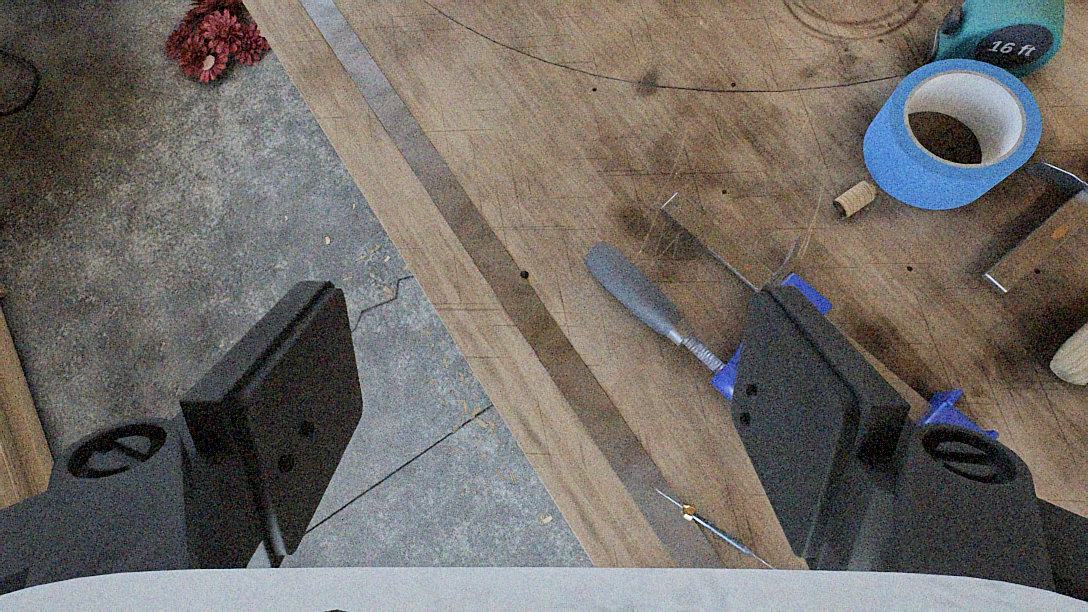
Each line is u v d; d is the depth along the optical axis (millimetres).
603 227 474
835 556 78
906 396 394
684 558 399
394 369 1370
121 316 1507
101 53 1768
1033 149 397
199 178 1594
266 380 76
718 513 405
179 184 1597
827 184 460
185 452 67
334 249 1479
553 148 501
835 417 74
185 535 54
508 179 498
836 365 78
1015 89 410
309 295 96
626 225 472
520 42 535
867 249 441
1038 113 404
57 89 1752
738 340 435
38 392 1477
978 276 425
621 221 474
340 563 1265
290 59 565
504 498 1257
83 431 1431
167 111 1673
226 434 71
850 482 74
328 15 573
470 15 551
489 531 1243
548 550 1217
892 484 69
